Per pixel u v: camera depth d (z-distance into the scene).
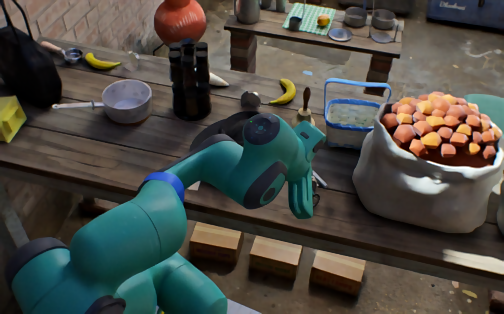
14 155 1.633
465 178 1.286
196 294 0.997
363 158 1.474
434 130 1.372
